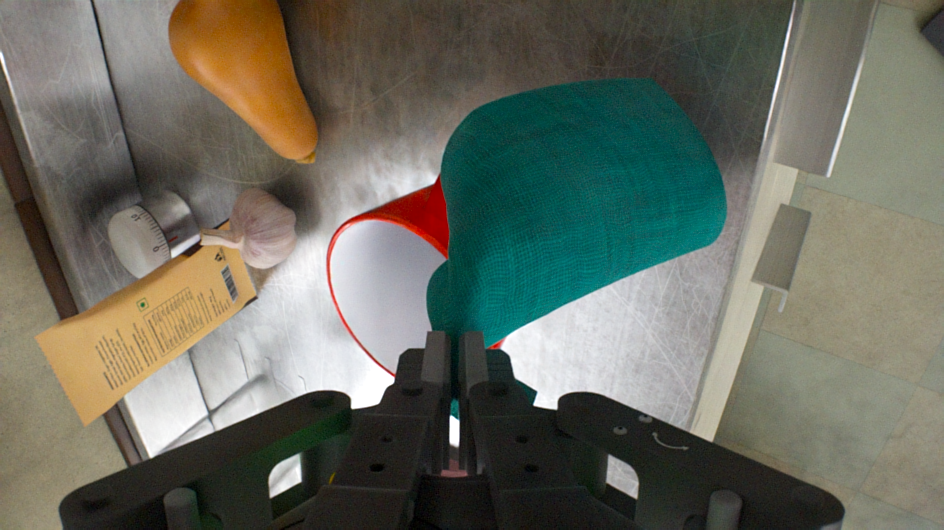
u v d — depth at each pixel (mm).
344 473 95
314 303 508
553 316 376
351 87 377
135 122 536
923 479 1131
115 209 568
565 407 129
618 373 369
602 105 235
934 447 1090
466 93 335
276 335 568
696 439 115
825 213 1022
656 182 222
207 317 496
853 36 306
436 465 136
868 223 988
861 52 308
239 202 446
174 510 93
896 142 907
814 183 1010
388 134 379
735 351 760
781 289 534
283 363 586
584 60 291
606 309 352
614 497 131
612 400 132
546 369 400
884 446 1150
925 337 1014
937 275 958
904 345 1042
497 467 97
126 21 474
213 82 353
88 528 87
